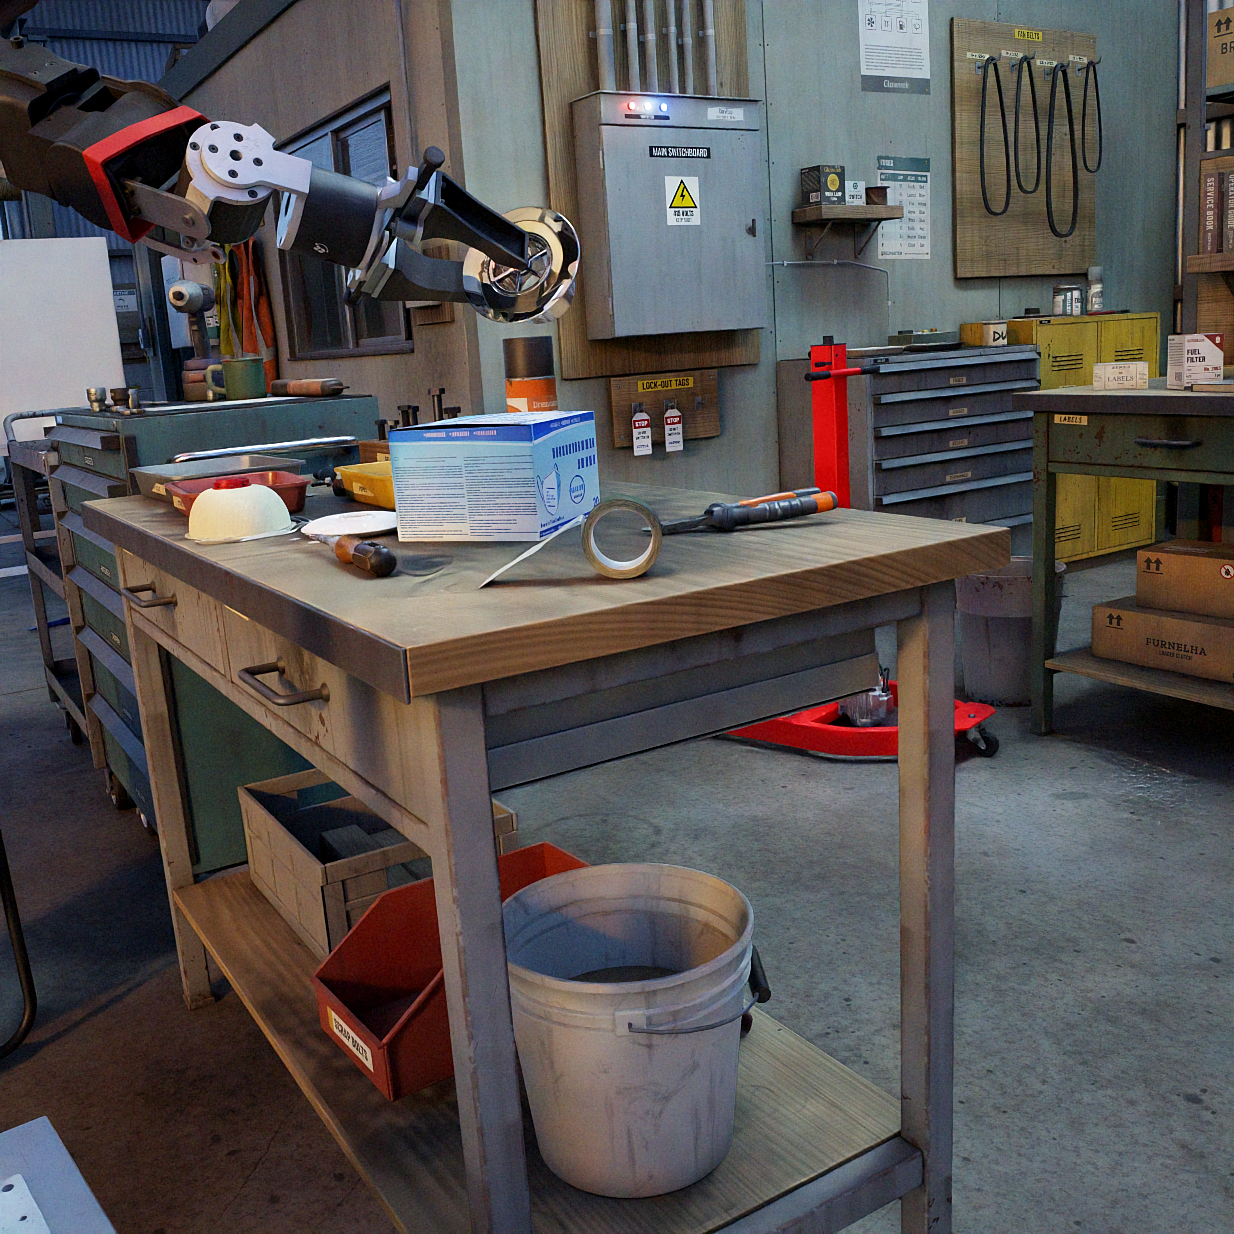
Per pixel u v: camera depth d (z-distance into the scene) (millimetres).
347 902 1668
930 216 4769
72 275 5505
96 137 749
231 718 2210
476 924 923
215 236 772
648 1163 1194
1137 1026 1815
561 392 4030
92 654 2776
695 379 4256
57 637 5062
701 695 1072
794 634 1051
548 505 1233
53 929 2381
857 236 4582
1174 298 5645
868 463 4153
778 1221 1167
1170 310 5646
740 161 4035
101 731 2914
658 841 2618
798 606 997
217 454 2058
